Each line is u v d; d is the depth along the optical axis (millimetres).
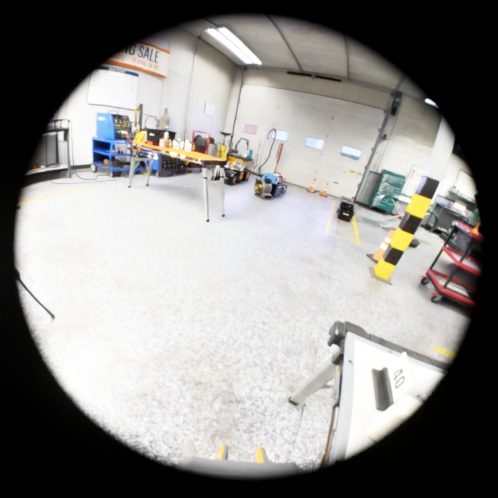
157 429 710
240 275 1776
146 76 4161
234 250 2146
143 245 1865
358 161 6303
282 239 2679
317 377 671
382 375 396
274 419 844
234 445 721
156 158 4046
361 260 2626
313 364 1149
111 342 993
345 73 5259
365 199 6656
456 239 3075
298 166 7139
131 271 1517
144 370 916
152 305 1283
